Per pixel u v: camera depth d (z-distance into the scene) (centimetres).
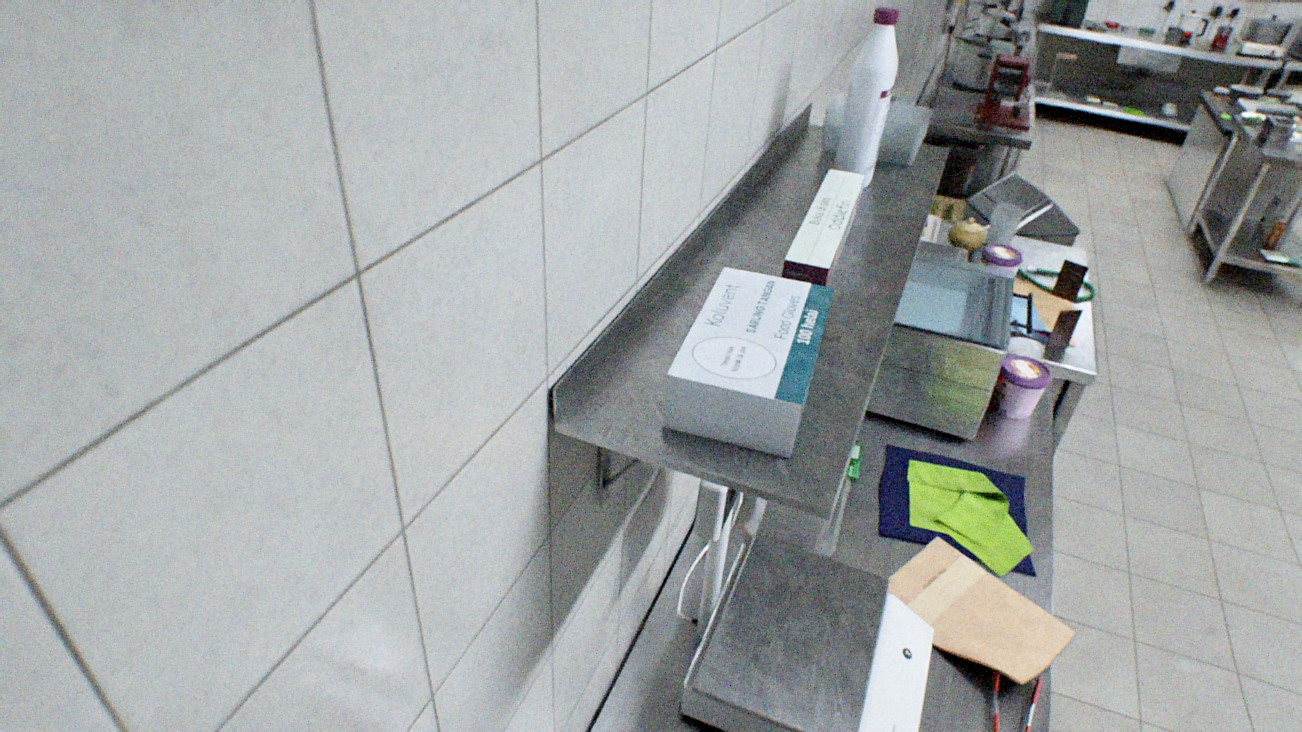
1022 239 266.6
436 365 52.1
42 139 25.6
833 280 97.9
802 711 108.8
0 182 24.8
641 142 75.2
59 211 26.8
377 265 43.9
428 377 51.6
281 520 42.2
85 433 30.0
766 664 114.5
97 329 29.4
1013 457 172.3
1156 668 233.0
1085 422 333.0
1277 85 608.4
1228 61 609.7
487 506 65.2
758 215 113.1
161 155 30.0
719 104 95.4
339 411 44.2
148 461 33.2
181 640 37.5
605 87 64.8
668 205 87.7
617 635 119.8
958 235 252.1
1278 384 365.5
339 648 50.6
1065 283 230.1
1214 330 404.3
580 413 73.3
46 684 31.1
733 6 90.3
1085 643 240.0
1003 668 123.4
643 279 86.5
